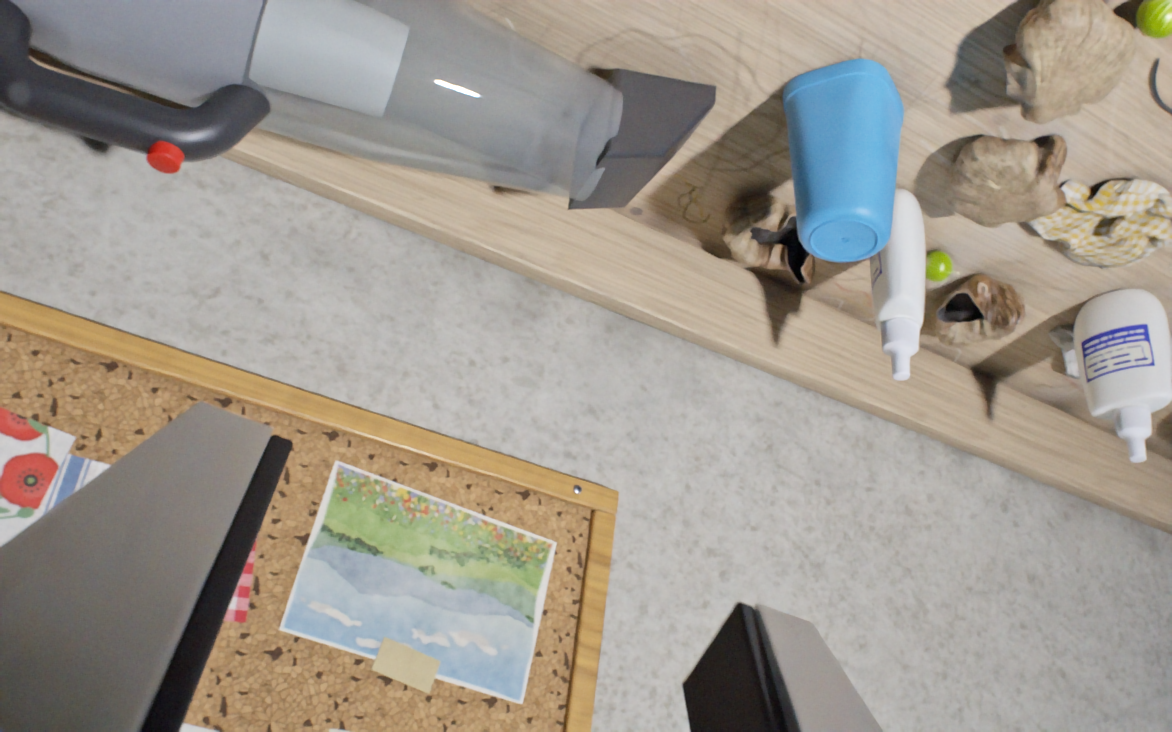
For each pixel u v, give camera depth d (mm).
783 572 693
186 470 73
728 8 545
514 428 632
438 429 606
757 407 737
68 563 60
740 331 732
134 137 461
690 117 574
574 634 589
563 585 597
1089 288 727
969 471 826
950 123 600
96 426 502
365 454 567
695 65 585
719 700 89
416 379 611
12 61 445
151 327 544
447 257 654
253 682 494
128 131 460
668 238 732
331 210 625
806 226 544
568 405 658
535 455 632
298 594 520
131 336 522
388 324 615
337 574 534
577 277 677
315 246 611
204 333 557
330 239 617
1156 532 927
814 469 742
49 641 54
